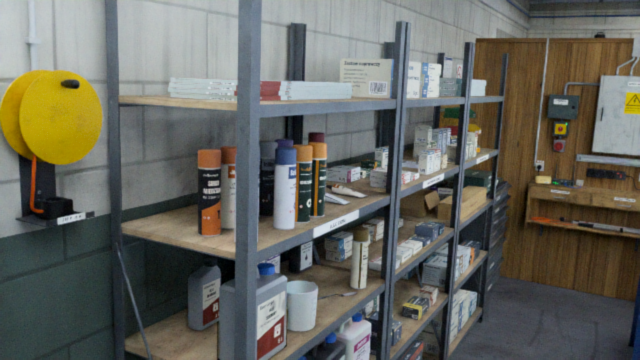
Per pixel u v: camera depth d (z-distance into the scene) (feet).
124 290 5.715
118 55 5.193
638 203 14.557
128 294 5.770
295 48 7.843
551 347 12.591
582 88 15.399
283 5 7.607
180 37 5.977
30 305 4.793
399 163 7.418
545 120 15.983
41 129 4.268
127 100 5.055
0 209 4.452
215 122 6.652
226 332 5.152
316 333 5.935
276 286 5.277
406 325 9.270
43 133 4.286
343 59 7.848
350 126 9.886
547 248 16.433
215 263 5.991
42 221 4.494
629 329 13.689
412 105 7.628
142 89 5.610
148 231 5.195
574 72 15.441
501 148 16.698
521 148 16.414
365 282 7.288
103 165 5.296
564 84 15.608
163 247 6.134
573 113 15.329
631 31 22.026
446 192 12.843
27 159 4.591
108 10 4.997
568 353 12.331
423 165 9.059
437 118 13.806
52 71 4.290
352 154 10.101
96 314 5.433
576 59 15.372
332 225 5.901
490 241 13.552
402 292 10.729
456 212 10.350
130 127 5.528
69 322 5.166
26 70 4.507
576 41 15.309
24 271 4.701
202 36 6.275
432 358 11.217
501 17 19.350
